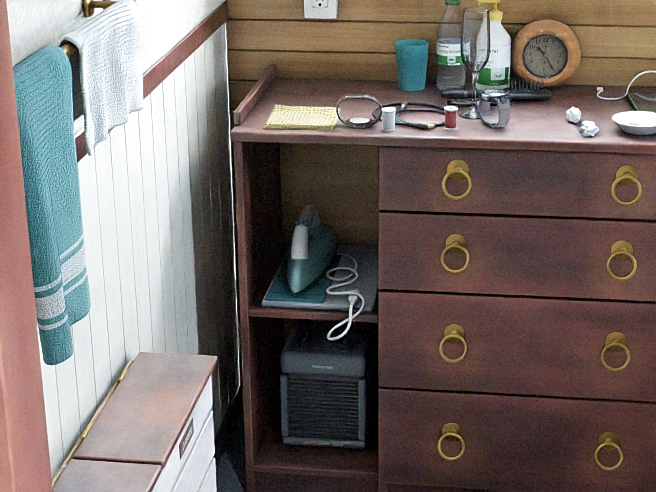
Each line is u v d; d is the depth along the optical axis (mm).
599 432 2863
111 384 2364
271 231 3135
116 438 2146
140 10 2446
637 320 2764
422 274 2798
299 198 3232
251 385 2976
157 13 2556
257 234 2974
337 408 3053
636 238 2704
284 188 3228
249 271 2904
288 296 2925
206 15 2937
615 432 2858
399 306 2830
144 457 2090
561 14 3002
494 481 2940
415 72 2995
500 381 2856
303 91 3024
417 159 2714
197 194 2924
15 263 387
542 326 2799
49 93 1730
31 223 1682
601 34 3005
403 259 2792
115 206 2346
